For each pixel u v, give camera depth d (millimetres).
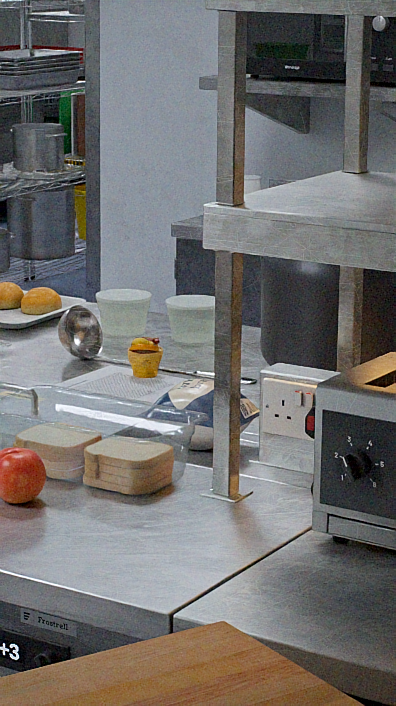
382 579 2146
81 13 8006
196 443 2641
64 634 2168
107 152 5497
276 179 5161
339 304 2724
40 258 7801
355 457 2188
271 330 3001
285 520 2357
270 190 2479
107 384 3047
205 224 2355
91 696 1747
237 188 2338
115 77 5421
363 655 1921
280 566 2186
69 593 2110
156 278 5496
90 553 2225
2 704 1727
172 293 5475
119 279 5575
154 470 2456
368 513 2213
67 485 2495
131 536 2288
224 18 2283
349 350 2732
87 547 2246
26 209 7754
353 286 2704
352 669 1909
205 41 5217
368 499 2209
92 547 2246
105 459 2459
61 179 7584
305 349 2941
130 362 3092
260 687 1772
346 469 2183
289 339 2960
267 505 2417
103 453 2471
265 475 2550
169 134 5356
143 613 2053
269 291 2994
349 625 2003
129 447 2501
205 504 2419
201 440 2631
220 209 2337
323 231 2258
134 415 2735
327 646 1944
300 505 2419
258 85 4614
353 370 2289
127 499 2436
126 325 3501
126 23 5357
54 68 7610
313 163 5105
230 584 2125
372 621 2015
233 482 2445
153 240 5472
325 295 2900
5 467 2382
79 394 2855
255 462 2608
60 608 2123
